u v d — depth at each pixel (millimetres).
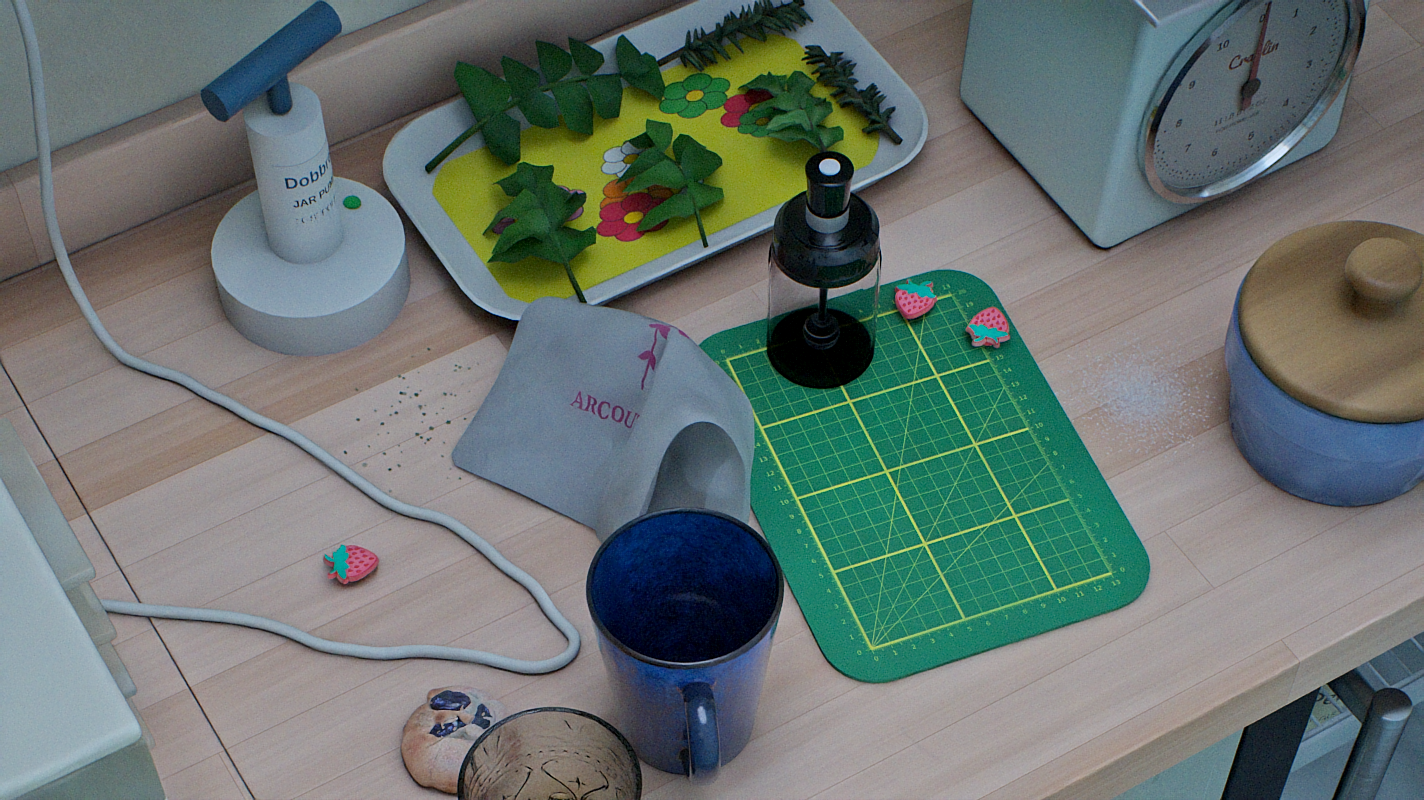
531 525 1264
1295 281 1230
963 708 1202
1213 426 1294
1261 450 1257
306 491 1277
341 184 1349
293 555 1255
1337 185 1384
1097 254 1359
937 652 1216
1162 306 1338
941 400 1300
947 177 1390
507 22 1406
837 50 1434
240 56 1346
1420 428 1198
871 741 1193
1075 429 1293
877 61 1414
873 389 1305
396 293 1328
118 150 1328
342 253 1316
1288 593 1236
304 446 1287
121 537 1262
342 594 1242
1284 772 1463
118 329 1337
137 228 1376
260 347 1329
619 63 1415
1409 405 1189
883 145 1398
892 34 1452
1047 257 1358
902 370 1312
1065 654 1218
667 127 1389
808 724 1198
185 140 1347
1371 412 1190
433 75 1406
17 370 1322
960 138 1407
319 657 1222
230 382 1316
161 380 1317
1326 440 1210
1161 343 1324
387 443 1293
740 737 1169
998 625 1224
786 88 1424
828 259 1228
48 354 1328
